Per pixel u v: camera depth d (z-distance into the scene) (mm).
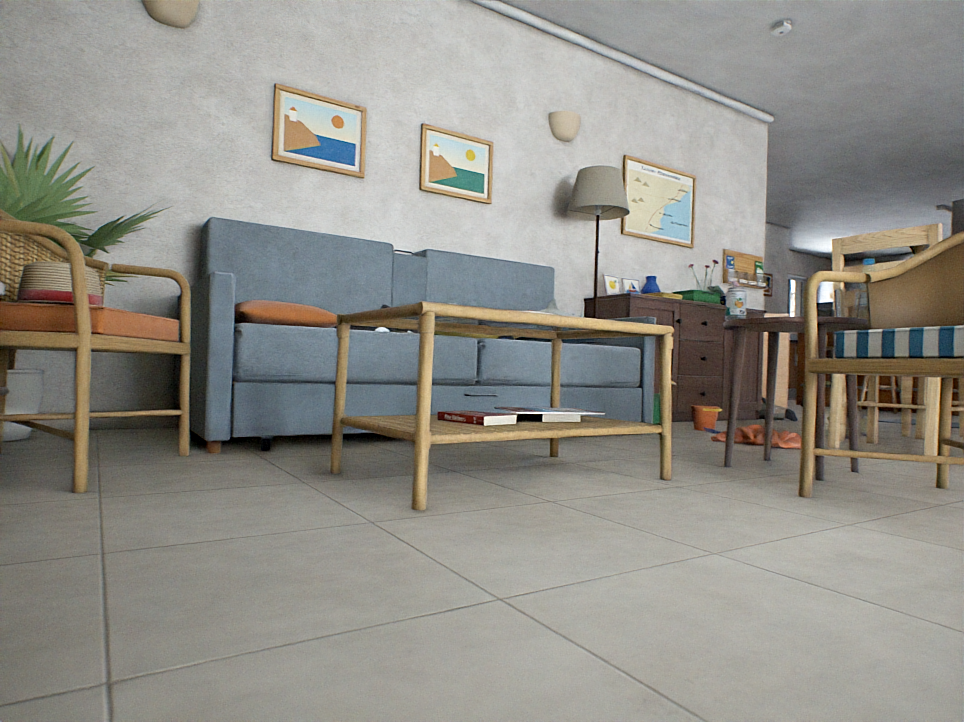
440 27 3466
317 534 1103
